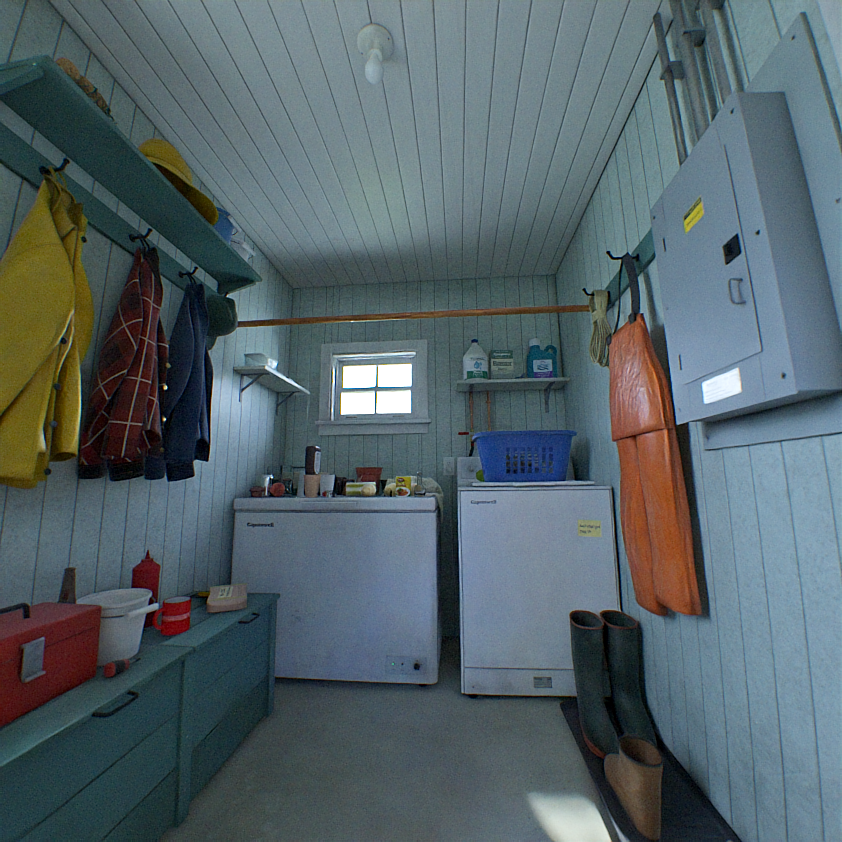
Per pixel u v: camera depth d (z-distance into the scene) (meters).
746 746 0.881
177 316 1.479
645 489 1.182
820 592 0.698
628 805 0.972
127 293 1.211
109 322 1.245
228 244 1.565
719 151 0.783
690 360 0.919
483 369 2.335
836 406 0.653
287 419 2.574
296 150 1.574
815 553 0.710
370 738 1.349
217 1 1.048
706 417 0.912
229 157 1.599
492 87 1.321
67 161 1.006
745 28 0.824
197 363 1.459
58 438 0.924
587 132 1.497
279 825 0.984
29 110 0.941
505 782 1.135
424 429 2.465
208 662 1.148
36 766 0.649
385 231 2.113
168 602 1.200
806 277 0.660
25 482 0.903
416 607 1.714
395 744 1.317
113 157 1.104
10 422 0.817
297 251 2.286
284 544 1.812
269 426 2.343
